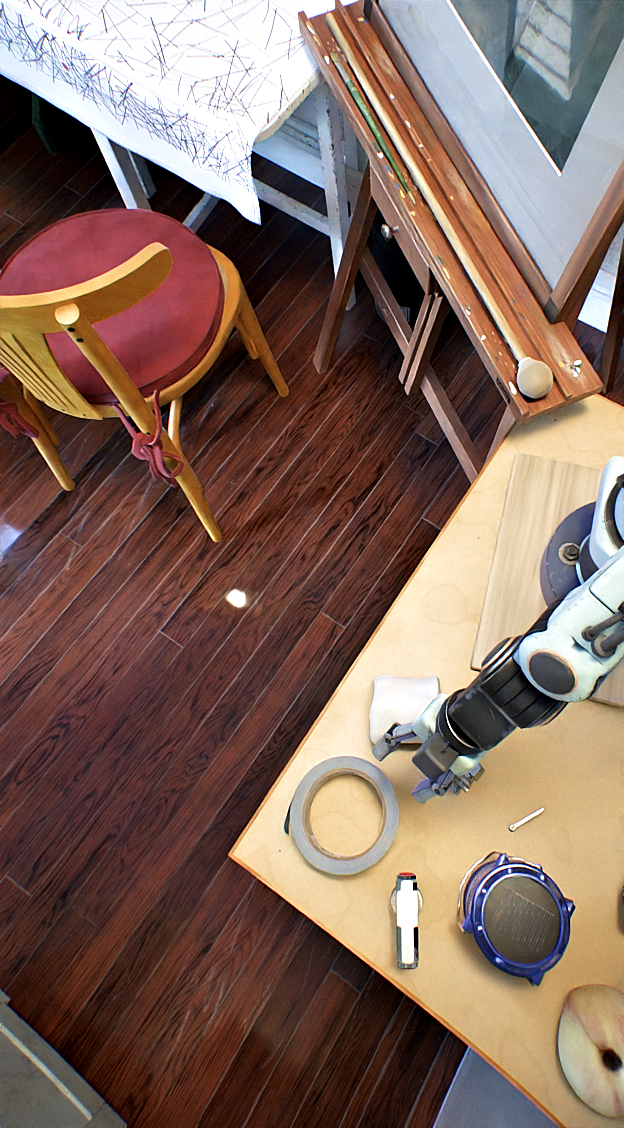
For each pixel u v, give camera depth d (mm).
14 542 1724
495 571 884
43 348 1117
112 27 1192
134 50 1174
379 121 1064
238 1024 1375
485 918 658
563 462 934
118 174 1495
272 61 1165
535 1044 731
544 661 434
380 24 1101
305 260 2001
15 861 1481
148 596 1669
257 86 1147
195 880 1459
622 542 698
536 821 800
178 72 1159
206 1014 1381
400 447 1792
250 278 1984
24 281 1360
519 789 811
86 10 1203
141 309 1335
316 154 1817
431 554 911
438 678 804
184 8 1205
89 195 2094
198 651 1621
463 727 526
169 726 1565
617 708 840
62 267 1366
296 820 763
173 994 1394
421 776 818
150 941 1424
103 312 1050
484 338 916
